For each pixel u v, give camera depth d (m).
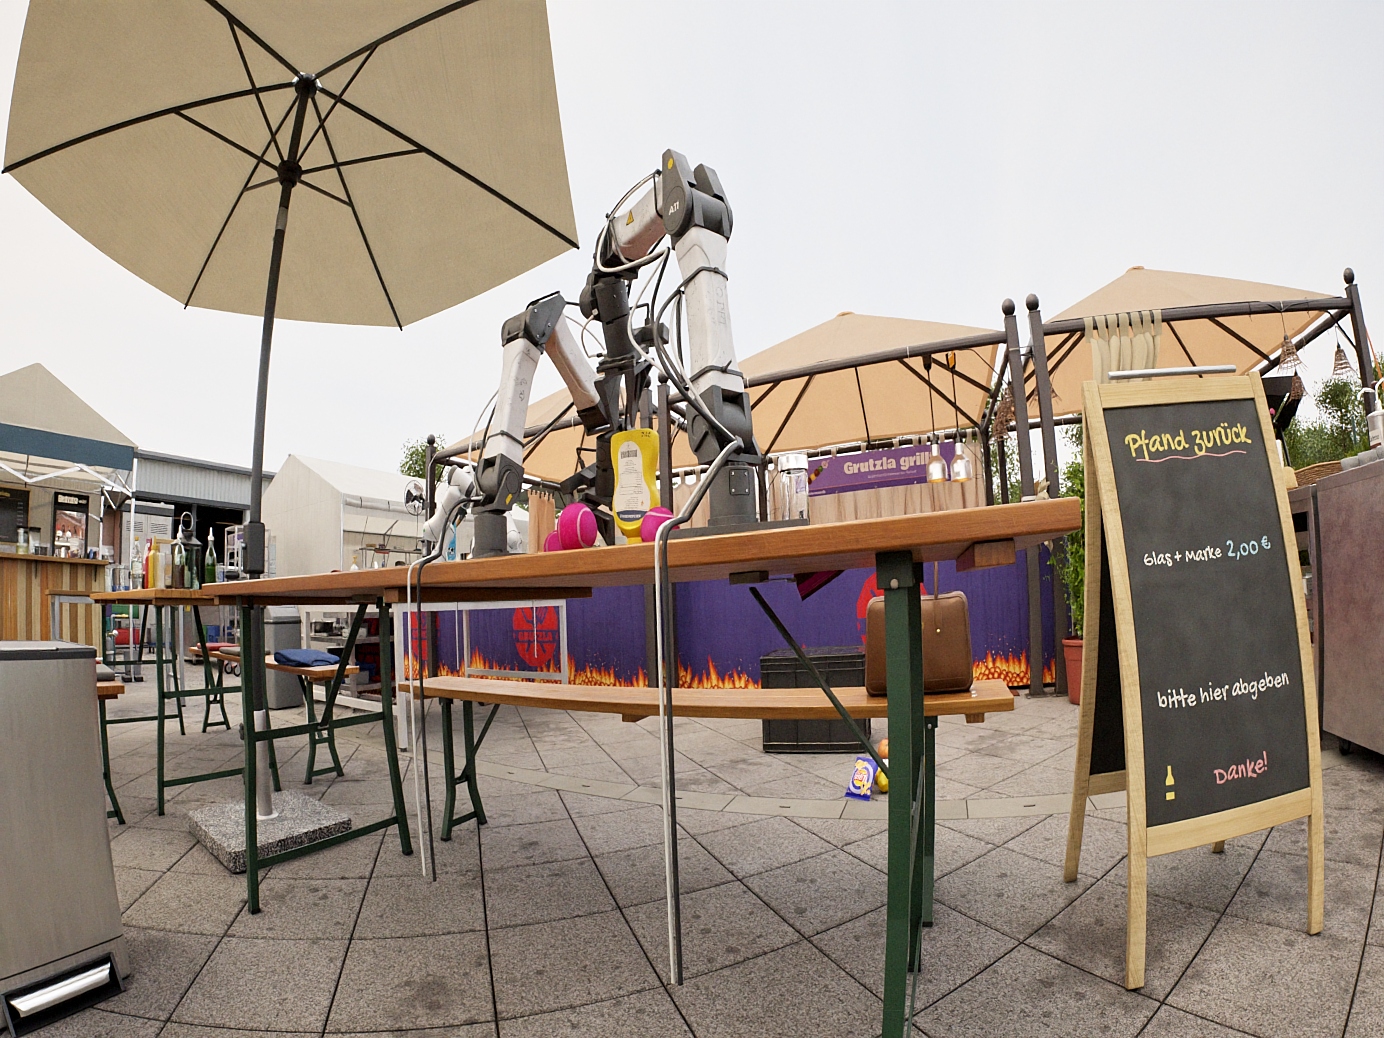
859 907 1.480
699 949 1.358
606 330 1.043
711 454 0.736
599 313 1.046
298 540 8.962
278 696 4.282
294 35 1.649
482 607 4.079
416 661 6.472
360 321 3.298
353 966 1.161
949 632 1.422
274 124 2.124
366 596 1.509
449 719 2.101
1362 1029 0.424
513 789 2.685
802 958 1.279
